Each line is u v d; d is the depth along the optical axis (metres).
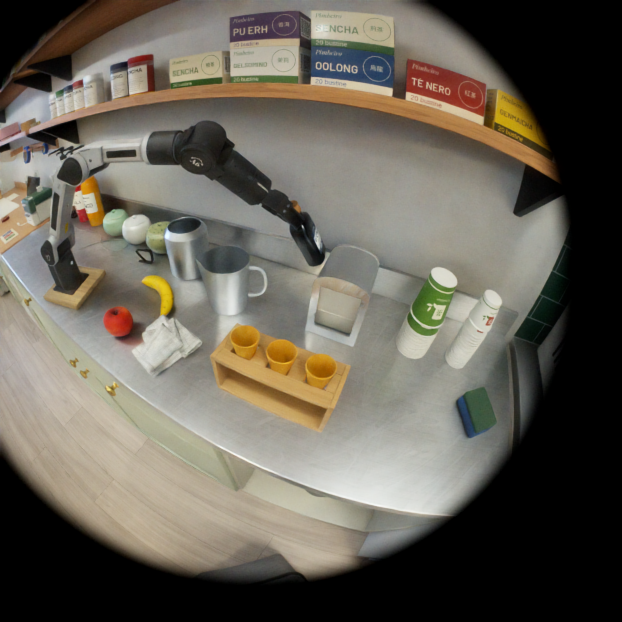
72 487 0.835
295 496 0.869
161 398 0.459
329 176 0.592
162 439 0.869
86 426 1.149
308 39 0.367
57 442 1.023
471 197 0.445
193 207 0.840
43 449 0.958
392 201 0.549
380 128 0.477
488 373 0.447
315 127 0.544
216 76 0.441
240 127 0.624
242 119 0.609
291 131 0.574
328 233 0.672
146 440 1.148
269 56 0.377
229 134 0.648
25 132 0.795
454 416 0.389
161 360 0.510
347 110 0.489
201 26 0.494
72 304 0.619
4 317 1.708
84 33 0.506
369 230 0.614
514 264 0.444
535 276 0.416
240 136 0.638
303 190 0.643
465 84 0.254
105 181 0.997
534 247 0.393
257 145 0.632
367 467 0.347
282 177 0.650
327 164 0.579
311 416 0.426
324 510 0.802
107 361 0.514
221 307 0.612
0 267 1.501
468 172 0.423
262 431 0.416
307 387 0.378
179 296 0.677
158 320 0.581
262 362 0.415
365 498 0.302
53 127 0.805
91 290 0.680
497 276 0.484
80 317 0.608
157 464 1.050
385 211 0.570
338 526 0.792
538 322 0.449
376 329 0.586
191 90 0.408
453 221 0.494
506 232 0.427
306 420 0.420
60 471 0.887
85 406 1.248
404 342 0.517
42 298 0.655
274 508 0.898
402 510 0.269
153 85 0.556
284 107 0.548
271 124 0.585
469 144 0.392
